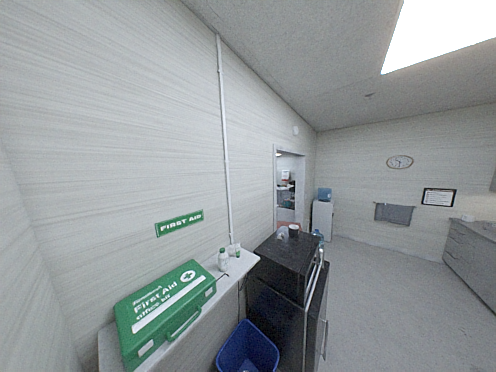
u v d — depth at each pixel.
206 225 0.659
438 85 1.057
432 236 1.761
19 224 0.248
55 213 0.314
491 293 1.135
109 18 0.358
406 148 1.783
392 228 1.994
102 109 0.360
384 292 1.365
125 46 0.386
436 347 0.949
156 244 0.489
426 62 0.815
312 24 0.584
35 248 0.282
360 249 2.070
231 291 0.850
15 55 0.264
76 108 0.327
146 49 0.424
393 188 1.921
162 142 0.479
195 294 0.427
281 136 1.264
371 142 1.991
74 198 0.334
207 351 0.727
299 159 1.983
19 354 0.180
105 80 0.361
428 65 0.840
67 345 0.314
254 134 0.919
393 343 0.974
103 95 0.360
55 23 0.296
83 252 0.353
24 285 0.222
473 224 1.443
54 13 0.294
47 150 0.300
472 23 0.586
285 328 0.748
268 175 1.120
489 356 0.900
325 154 2.400
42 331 0.238
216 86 0.643
